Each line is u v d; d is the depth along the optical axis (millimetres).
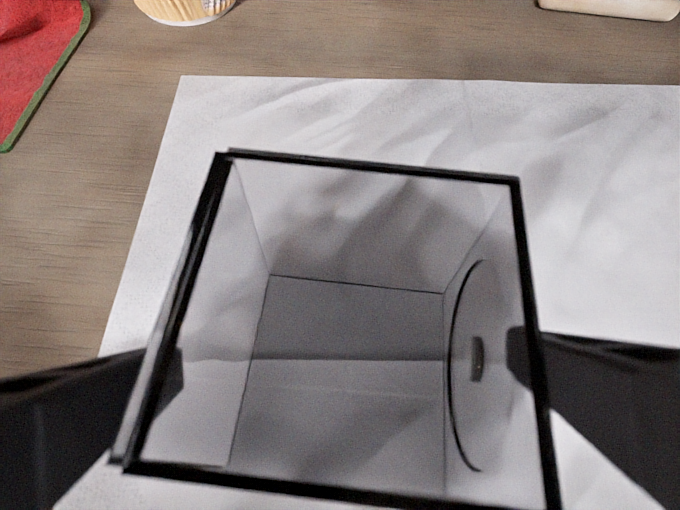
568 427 145
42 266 173
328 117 219
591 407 67
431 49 251
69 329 160
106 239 180
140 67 237
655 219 192
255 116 218
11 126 209
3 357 154
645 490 57
